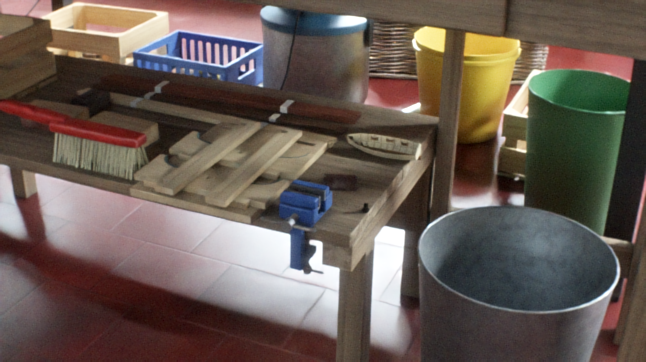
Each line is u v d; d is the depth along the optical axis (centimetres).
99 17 272.5
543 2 83.1
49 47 252.0
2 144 131.9
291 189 111.4
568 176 167.5
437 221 120.4
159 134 133.4
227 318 149.1
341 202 116.4
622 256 138.3
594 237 117.5
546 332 102.2
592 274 118.2
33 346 140.0
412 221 149.3
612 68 275.4
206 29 305.3
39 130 137.1
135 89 152.7
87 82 157.5
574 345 105.3
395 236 175.6
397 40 254.7
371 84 256.0
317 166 126.3
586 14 81.8
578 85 182.2
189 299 154.0
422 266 110.7
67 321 146.8
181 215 182.1
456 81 135.3
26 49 148.9
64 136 125.2
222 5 335.1
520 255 126.8
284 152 127.7
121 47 242.6
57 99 149.6
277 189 114.9
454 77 135.2
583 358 109.1
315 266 164.9
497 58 205.3
